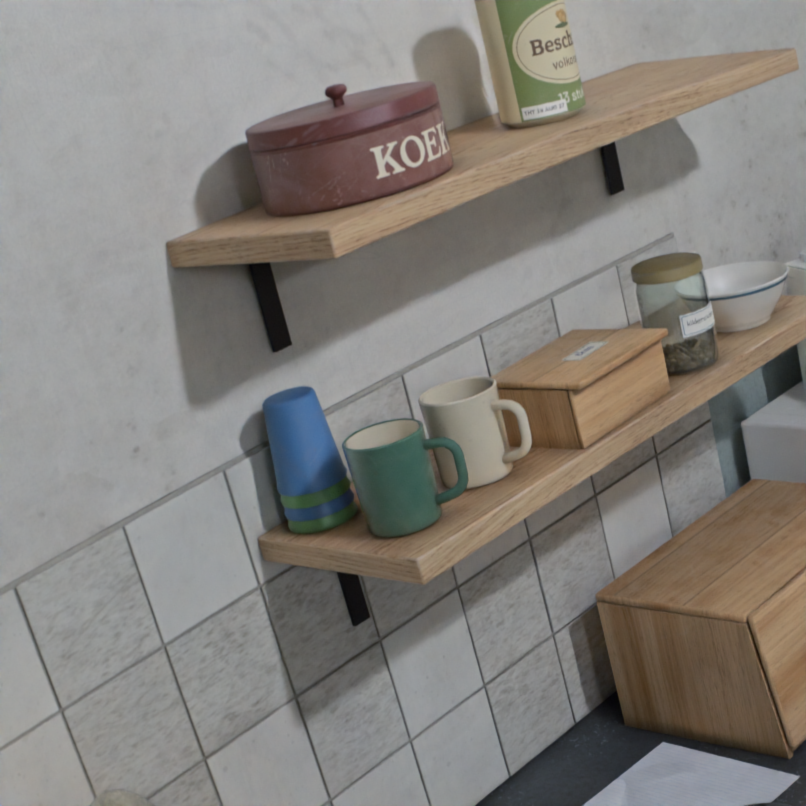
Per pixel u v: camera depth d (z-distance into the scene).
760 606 1.893
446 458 1.647
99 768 1.543
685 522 2.253
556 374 1.704
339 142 1.439
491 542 1.950
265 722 1.707
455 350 1.860
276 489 1.679
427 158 1.490
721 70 1.824
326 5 1.643
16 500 1.441
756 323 1.977
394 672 1.849
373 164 1.456
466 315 1.878
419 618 1.871
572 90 1.683
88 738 1.528
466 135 1.736
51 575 1.472
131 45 1.461
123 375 1.517
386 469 1.543
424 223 1.805
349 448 1.547
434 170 1.501
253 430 1.654
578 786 1.983
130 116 1.475
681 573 2.014
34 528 1.460
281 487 1.632
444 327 1.853
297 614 1.723
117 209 1.482
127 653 1.553
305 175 1.456
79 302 1.465
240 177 1.592
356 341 1.750
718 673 1.947
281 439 1.604
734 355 1.896
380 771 1.850
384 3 1.706
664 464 2.199
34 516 1.459
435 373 1.839
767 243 2.341
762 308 1.957
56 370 1.456
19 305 1.413
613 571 2.143
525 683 2.031
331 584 1.757
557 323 1.994
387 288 1.775
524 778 2.025
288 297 1.666
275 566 1.691
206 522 1.612
